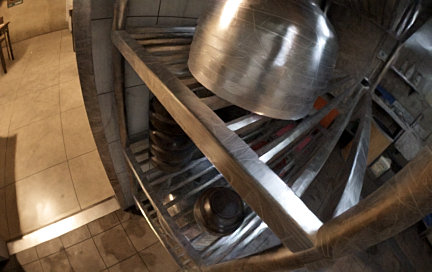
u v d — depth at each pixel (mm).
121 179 727
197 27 191
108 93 425
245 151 146
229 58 163
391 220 54
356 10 600
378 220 61
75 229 745
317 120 231
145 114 574
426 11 133
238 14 138
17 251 468
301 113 204
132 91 476
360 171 172
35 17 2064
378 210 63
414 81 1343
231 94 184
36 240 583
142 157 725
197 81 209
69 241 683
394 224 52
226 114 527
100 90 402
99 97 413
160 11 355
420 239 1181
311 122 217
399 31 1334
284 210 115
